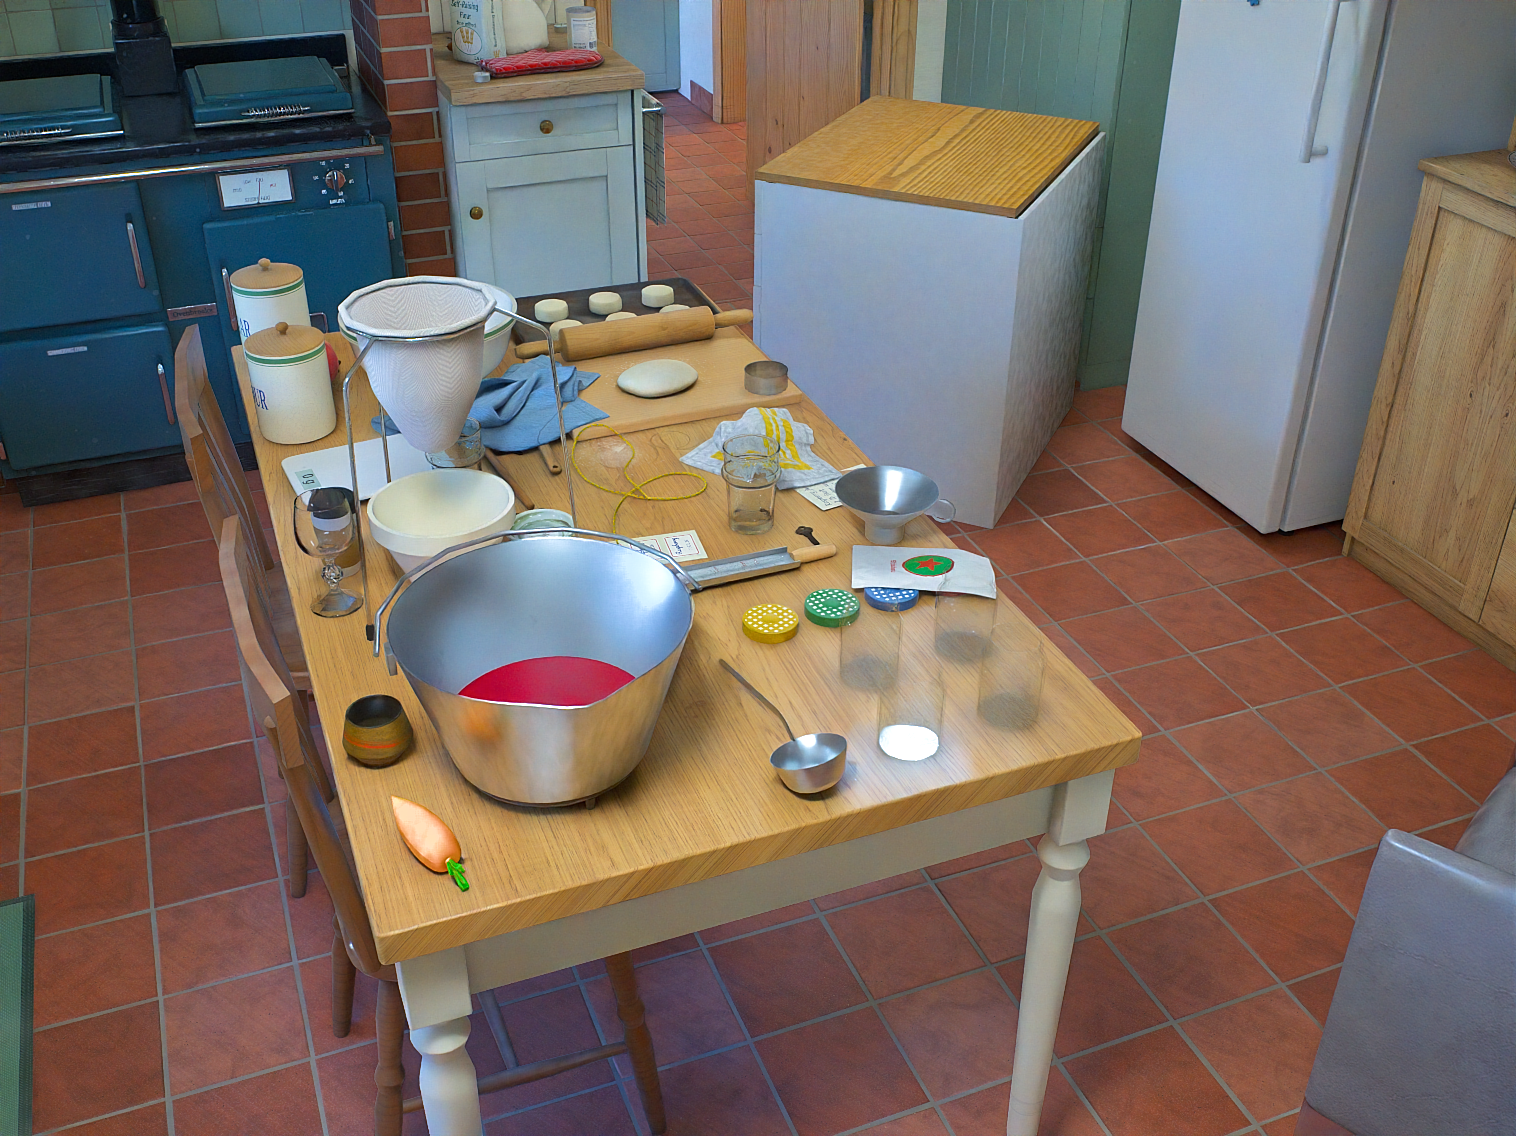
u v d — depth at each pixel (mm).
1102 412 4149
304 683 2304
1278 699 3017
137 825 2669
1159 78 3850
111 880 2550
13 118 3266
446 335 1710
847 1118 2148
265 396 2230
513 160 3692
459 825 1540
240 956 2403
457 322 1849
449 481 1987
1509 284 2895
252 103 3411
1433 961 1600
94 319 3419
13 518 3605
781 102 5239
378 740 1593
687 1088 2192
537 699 1633
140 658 3109
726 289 4926
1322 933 2465
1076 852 1776
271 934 2445
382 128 3477
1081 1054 2250
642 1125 2135
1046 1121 2146
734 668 1781
